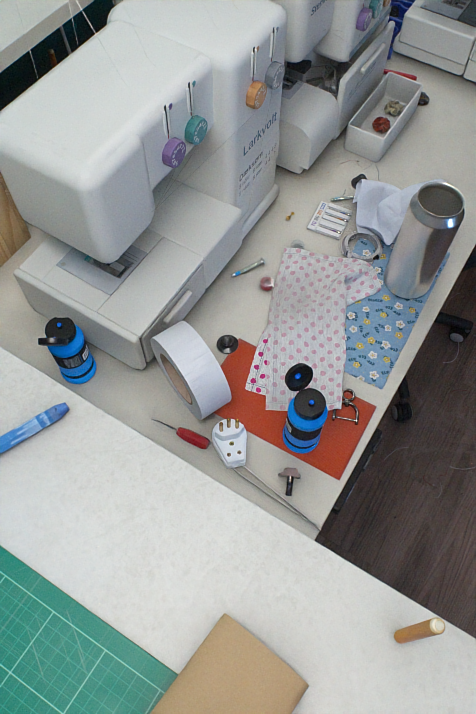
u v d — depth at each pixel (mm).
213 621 457
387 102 1035
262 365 779
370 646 450
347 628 456
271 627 456
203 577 473
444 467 1579
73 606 458
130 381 768
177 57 613
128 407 751
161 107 585
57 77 596
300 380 650
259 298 833
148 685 433
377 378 773
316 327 804
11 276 848
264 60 665
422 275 778
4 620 453
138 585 469
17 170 576
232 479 707
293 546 486
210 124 680
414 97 971
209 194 796
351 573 476
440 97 1048
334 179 947
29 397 548
